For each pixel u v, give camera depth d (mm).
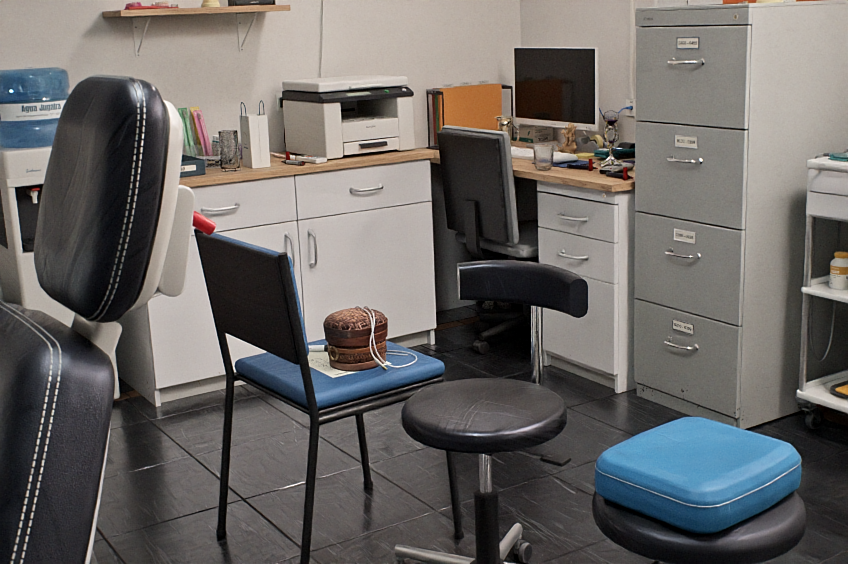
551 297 2409
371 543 2855
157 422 3783
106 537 2947
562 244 3986
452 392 2414
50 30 3962
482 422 2243
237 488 3223
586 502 3042
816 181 3256
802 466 3224
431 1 4796
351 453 3447
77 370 917
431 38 4829
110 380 934
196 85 4292
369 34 4661
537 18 4962
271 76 4455
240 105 4405
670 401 3718
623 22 4505
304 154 4336
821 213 3259
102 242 947
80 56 4035
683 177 3497
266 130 4040
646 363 3783
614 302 3799
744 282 3375
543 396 2379
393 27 4717
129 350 4108
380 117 4360
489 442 2205
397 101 4306
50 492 861
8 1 3869
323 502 3107
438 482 3209
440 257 4998
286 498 3142
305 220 4105
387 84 4301
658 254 3648
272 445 3538
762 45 3231
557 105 4640
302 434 3621
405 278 4393
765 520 1775
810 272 3351
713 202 3407
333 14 4554
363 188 4215
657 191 3605
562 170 4038
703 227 3459
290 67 4493
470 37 4938
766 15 3217
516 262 2473
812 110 3402
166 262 1040
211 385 4073
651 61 3534
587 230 3856
